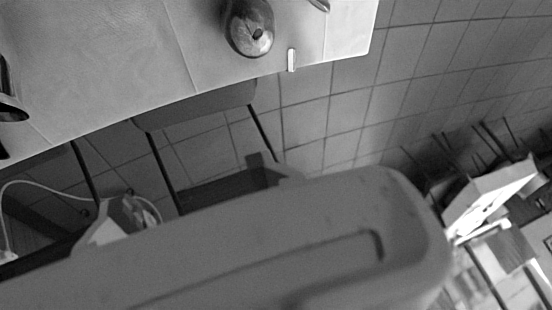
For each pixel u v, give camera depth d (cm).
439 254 8.1
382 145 188.8
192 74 34.3
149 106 35.2
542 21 132.0
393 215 9.6
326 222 9.5
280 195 10.1
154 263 8.8
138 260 8.9
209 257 8.9
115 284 8.5
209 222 9.6
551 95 222.8
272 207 9.8
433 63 132.4
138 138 97.4
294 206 9.9
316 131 146.3
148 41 28.0
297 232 9.3
